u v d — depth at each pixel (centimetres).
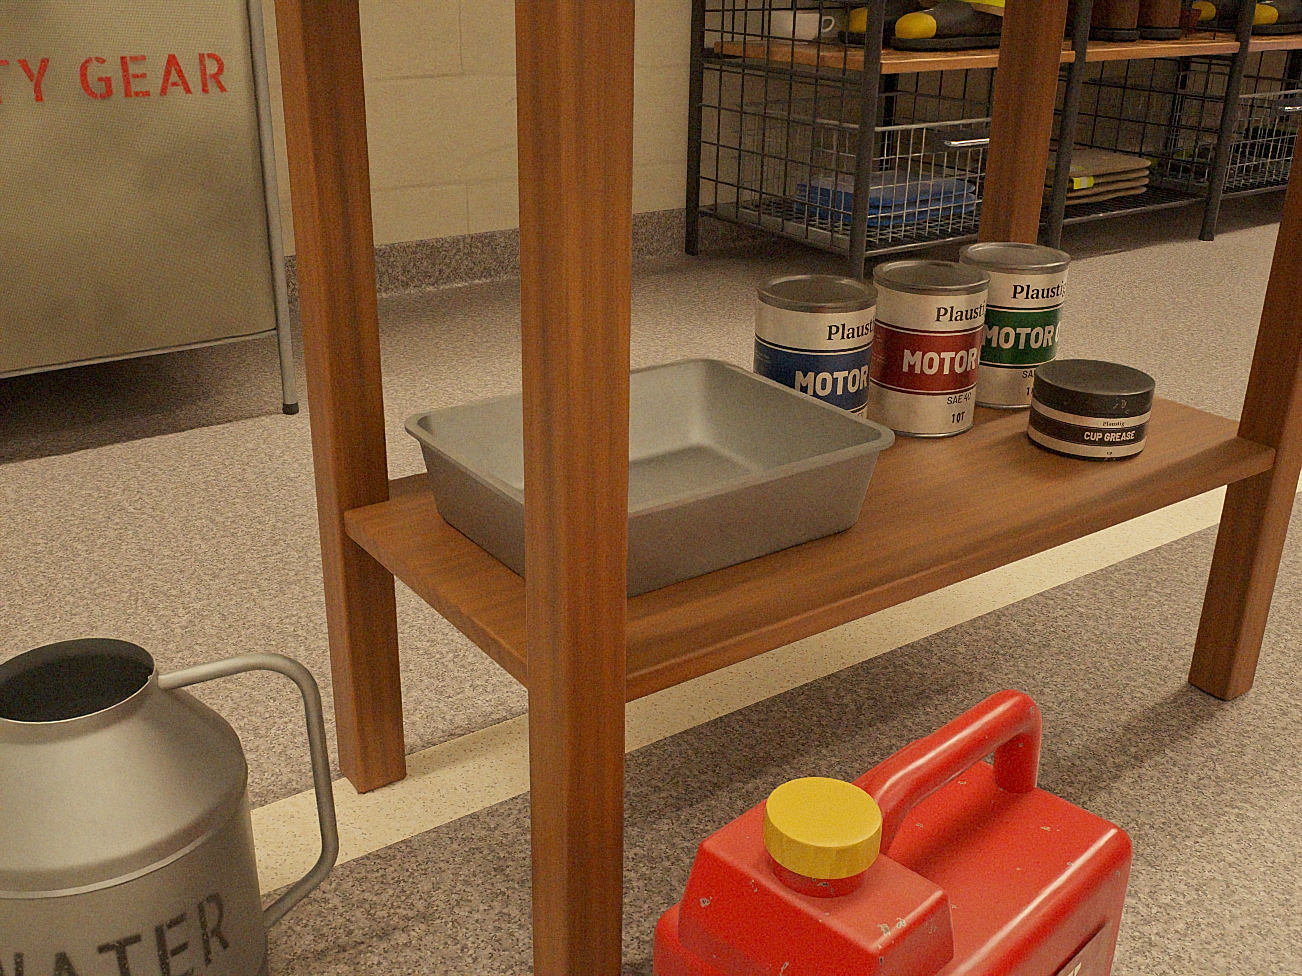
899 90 315.3
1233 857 105.8
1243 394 213.7
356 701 107.7
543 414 71.6
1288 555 158.0
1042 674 131.4
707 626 85.6
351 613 104.7
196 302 182.9
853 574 92.9
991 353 124.3
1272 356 115.9
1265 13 323.9
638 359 225.1
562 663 76.0
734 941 61.9
